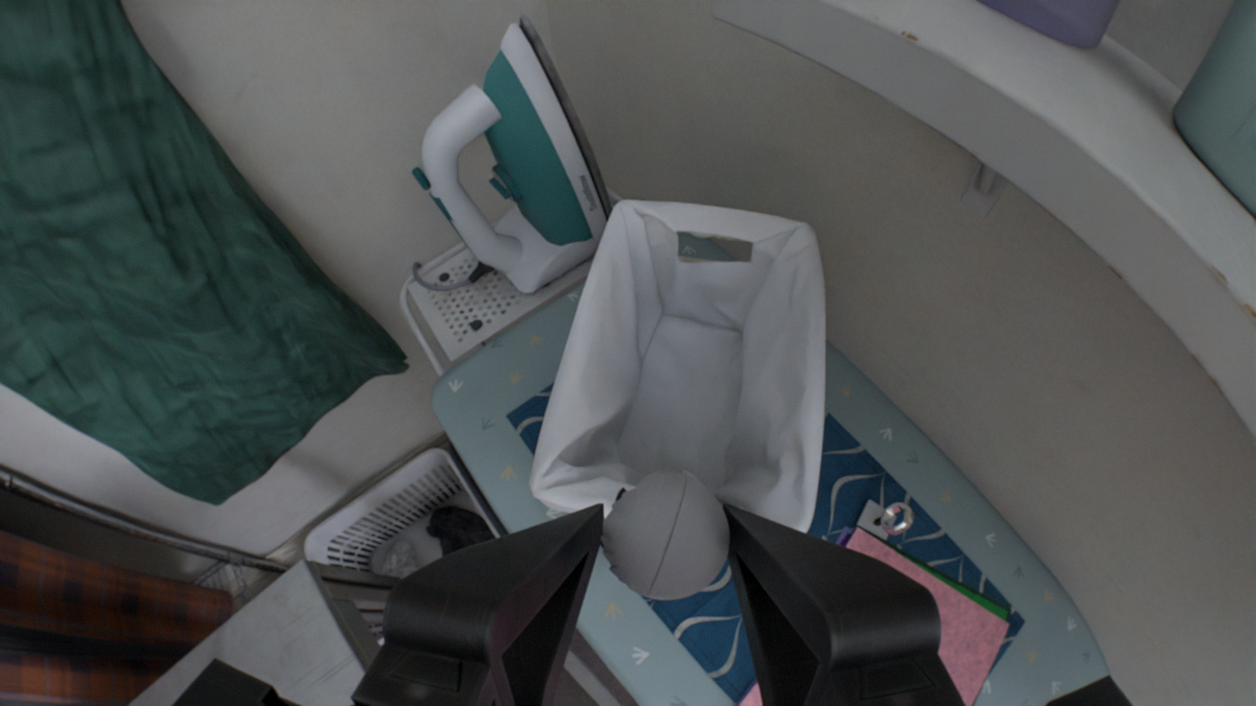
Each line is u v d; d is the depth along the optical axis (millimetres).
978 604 296
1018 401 305
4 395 279
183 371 444
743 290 388
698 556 104
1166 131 78
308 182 496
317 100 434
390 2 408
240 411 544
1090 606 293
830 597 64
